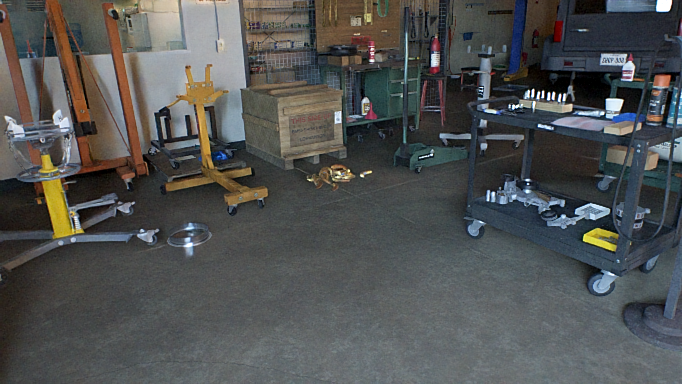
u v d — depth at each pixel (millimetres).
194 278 2707
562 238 2502
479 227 3013
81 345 2168
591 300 2392
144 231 3073
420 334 2175
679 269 2050
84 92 3967
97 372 1996
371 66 5374
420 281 2609
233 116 5249
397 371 1952
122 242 3181
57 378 1969
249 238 3185
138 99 4671
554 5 13155
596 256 2367
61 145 4412
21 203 3941
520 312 2313
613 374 1902
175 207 3758
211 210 3677
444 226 3279
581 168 4403
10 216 3676
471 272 2684
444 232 3188
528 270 2688
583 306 2345
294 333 2207
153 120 4799
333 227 3315
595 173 4257
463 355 2032
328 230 3270
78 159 4520
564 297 2424
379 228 3278
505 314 2301
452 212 3507
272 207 3700
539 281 2574
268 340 2164
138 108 4693
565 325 2207
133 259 2947
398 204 3686
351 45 5402
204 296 2526
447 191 3928
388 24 5941
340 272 2725
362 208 3630
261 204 3633
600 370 1925
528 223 2658
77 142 4108
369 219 3428
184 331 2245
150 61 4641
